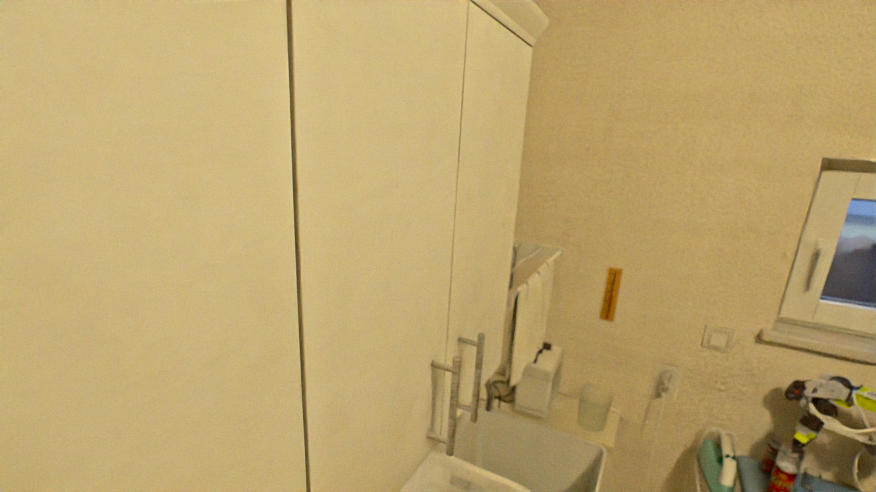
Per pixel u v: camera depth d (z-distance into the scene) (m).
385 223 0.451
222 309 0.290
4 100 0.177
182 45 0.237
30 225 0.192
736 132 1.340
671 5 1.345
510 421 1.652
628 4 1.398
